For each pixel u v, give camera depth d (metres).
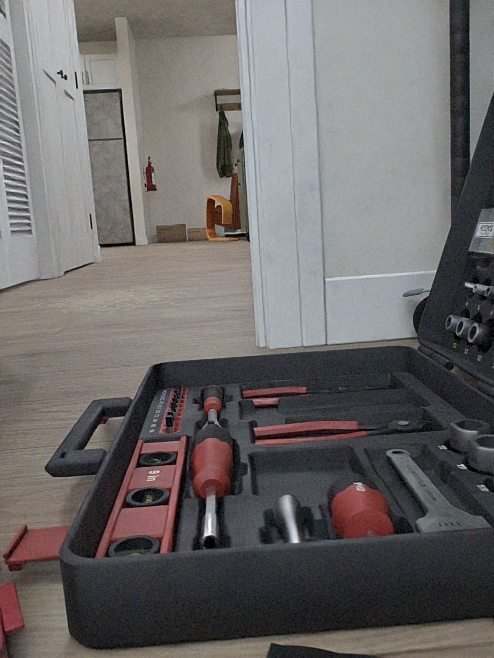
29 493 0.458
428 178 0.894
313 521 0.354
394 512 0.357
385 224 0.901
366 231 0.901
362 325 0.910
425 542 0.275
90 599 0.274
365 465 0.427
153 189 7.254
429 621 0.283
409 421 0.520
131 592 0.274
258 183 0.879
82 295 1.865
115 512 0.375
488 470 0.401
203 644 0.281
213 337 1.037
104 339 1.086
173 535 0.354
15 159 2.439
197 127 7.584
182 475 0.438
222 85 7.523
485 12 0.862
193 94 7.518
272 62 0.846
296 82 0.846
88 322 1.302
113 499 0.394
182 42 7.414
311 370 0.667
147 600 0.275
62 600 0.322
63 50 3.281
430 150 0.888
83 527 0.314
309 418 0.541
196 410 0.579
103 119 6.772
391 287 0.903
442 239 0.910
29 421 0.636
